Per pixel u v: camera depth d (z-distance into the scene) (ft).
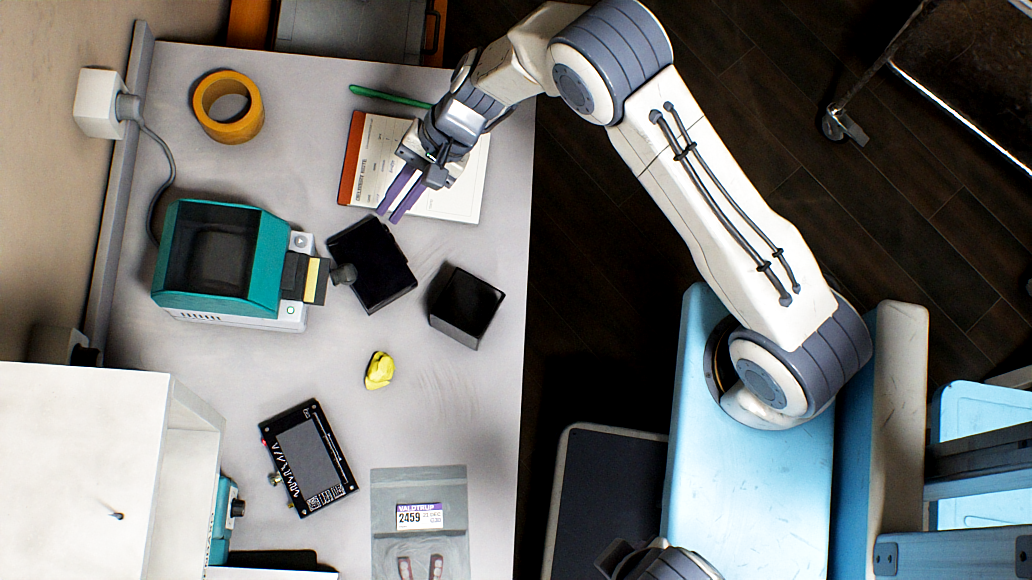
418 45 6.177
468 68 3.683
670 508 3.361
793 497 3.390
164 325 4.637
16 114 3.598
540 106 8.365
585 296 7.976
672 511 3.349
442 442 4.628
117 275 4.675
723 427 3.429
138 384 2.449
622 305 7.988
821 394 3.027
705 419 3.429
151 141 4.860
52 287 4.068
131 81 4.738
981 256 8.420
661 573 2.353
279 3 6.241
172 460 3.110
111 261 4.574
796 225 8.321
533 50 3.049
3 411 2.401
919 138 8.651
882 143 8.602
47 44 3.827
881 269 8.297
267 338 4.670
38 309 3.939
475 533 4.537
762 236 2.904
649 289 8.046
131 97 4.253
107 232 4.540
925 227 8.437
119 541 2.352
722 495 3.368
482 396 4.702
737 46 8.703
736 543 3.331
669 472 3.444
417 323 4.761
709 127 2.897
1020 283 8.291
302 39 6.103
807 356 2.991
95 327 4.428
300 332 4.631
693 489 3.363
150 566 3.024
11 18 3.496
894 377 3.260
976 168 8.632
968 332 8.230
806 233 8.312
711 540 3.325
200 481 3.102
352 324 4.728
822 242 8.306
